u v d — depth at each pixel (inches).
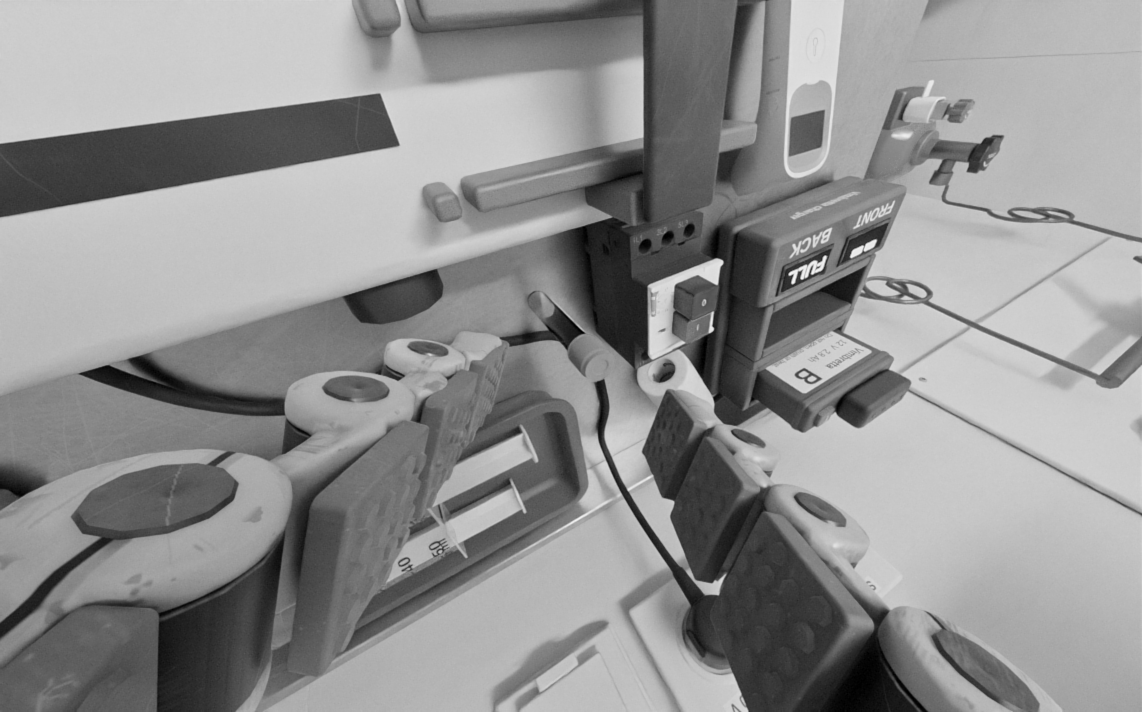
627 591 11.10
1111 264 21.44
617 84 4.73
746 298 10.29
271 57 3.22
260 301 4.14
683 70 3.52
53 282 3.31
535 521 11.99
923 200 32.25
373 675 10.11
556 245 8.23
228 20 3.00
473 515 10.81
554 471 12.75
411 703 9.59
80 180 3.07
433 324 7.83
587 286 9.27
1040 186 26.82
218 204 3.55
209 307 3.94
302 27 3.21
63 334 3.52
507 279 8.10
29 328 3.39
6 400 5.29
